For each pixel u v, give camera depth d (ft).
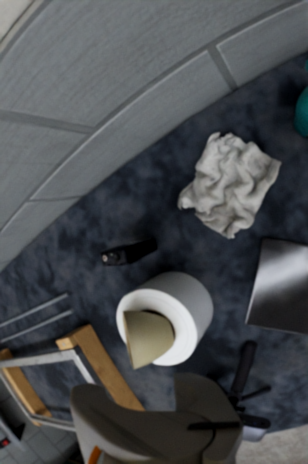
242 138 1.383
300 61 1.137
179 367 1.791
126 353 1.989
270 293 1.408
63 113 0.905
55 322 2.330
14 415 4.827
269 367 1.491
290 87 1.203
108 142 1.344
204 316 1.444
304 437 4.026
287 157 1.292
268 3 0.663
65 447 5.298
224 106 1.392
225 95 1.408
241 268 1.499
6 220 1.541
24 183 1.254
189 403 0.489
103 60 0.730
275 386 1.483
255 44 0.952
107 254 1.429
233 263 1.516
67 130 1.039
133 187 1.727
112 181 1.791
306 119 0.926
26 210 1.592
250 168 1.286
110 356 2.077
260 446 4.549
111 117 1.129
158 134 1.560
